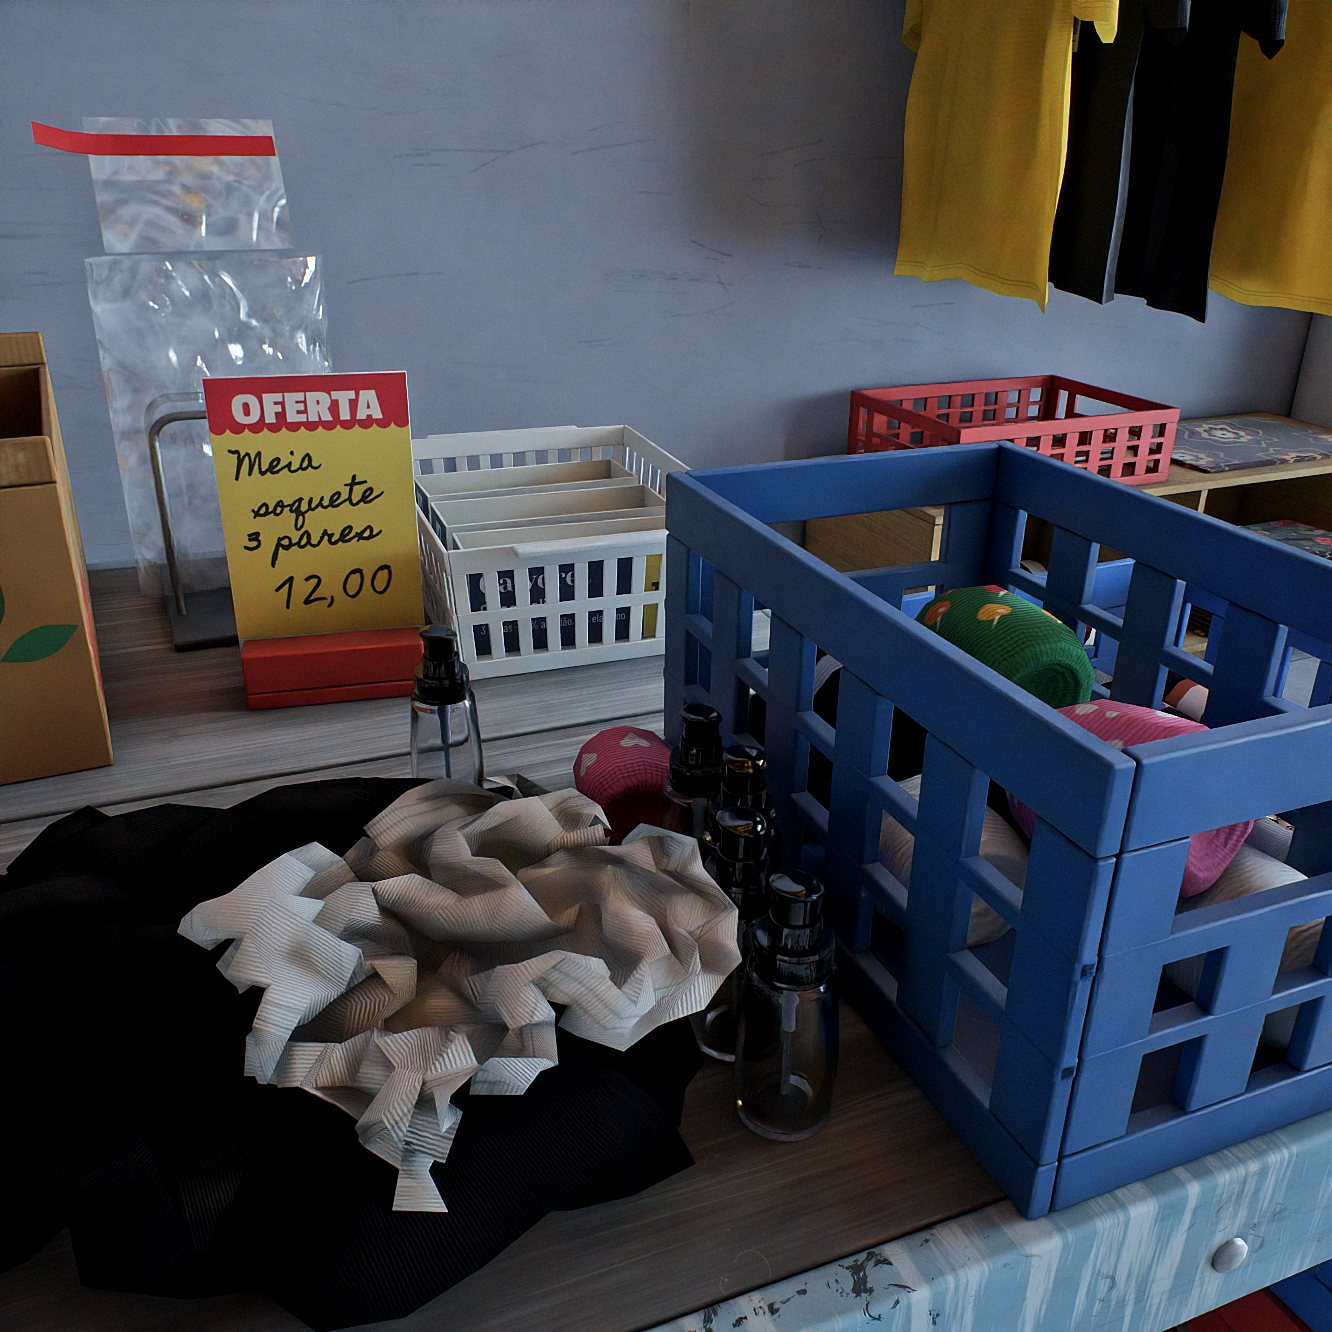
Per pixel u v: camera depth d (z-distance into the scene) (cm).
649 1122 35.7
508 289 192.8
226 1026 41.6
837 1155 39.6
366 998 34.6
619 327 202.8
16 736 59.7
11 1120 35.0
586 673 73.8
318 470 66.5
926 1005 40.9
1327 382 264.9
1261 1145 40.1
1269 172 200.5
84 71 159.4
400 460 67.4
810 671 46.3
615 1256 36.0
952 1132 40.6
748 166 201.2
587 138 188.9
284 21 166.4
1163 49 182.5
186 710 68.4
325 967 34.0
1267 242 202.2
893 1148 39.9
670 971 34.8
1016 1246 36.3
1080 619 57.8
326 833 45.7
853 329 221.0
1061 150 168.4
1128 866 32.3
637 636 75.2
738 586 50.4
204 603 81.5
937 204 192.6
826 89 201.6
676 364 209.5
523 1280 35.2
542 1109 34.7
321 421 65.5
